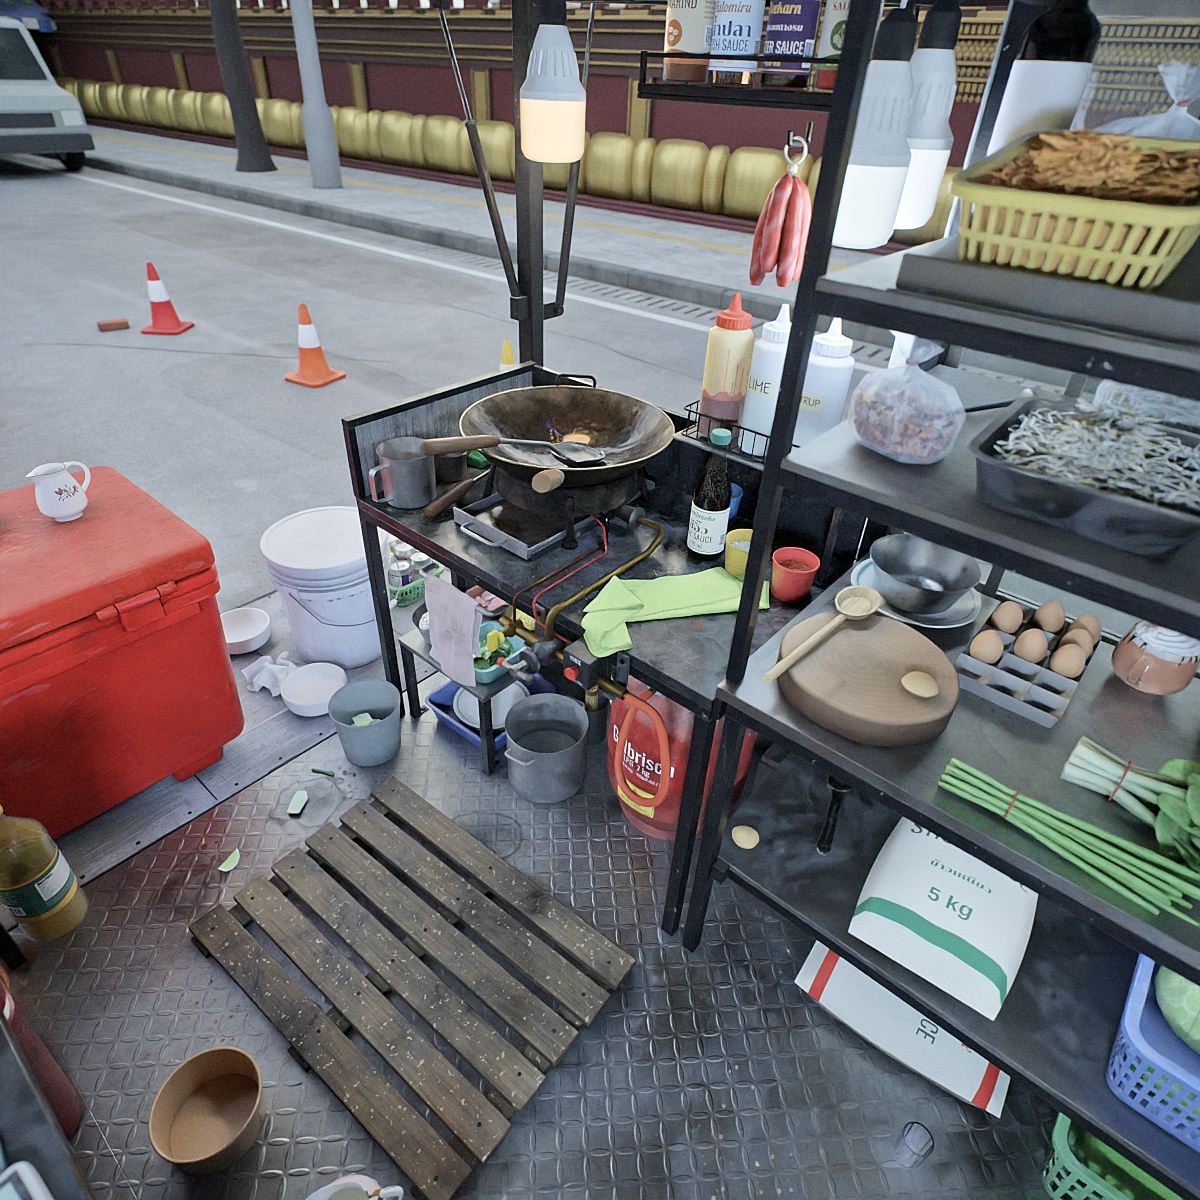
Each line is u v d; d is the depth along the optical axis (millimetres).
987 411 979
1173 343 574
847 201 930
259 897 1396
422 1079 1158
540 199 1540
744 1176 1097
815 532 1389
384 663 1736
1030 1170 1117
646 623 1189
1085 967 1096
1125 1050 919
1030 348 632
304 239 8237
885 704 946
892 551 1237
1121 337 589
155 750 1530
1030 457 746
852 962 1116
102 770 1458
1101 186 632
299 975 1311
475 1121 1115
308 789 1643
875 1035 1223
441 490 1528
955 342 668
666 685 1101
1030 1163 1124
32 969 1301
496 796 1647
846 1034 1266
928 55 917
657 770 1414
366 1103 1129
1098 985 1075
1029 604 1217
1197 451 771
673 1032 1258
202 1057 1135
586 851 1541
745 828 1256
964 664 1067
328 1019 1225
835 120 657
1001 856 840
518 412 1531
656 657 1121
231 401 4370
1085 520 700
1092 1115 938
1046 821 831
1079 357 612
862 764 922
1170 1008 989
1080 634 1059
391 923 1396
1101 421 771
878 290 693
